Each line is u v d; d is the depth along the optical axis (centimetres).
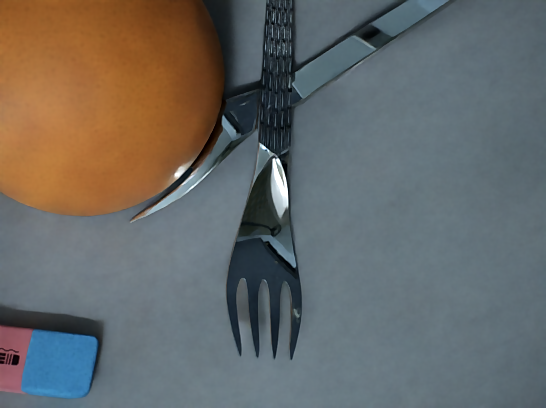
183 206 40.9
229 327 39.4
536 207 39.9
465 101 41.3
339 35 42.4
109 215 41.0
